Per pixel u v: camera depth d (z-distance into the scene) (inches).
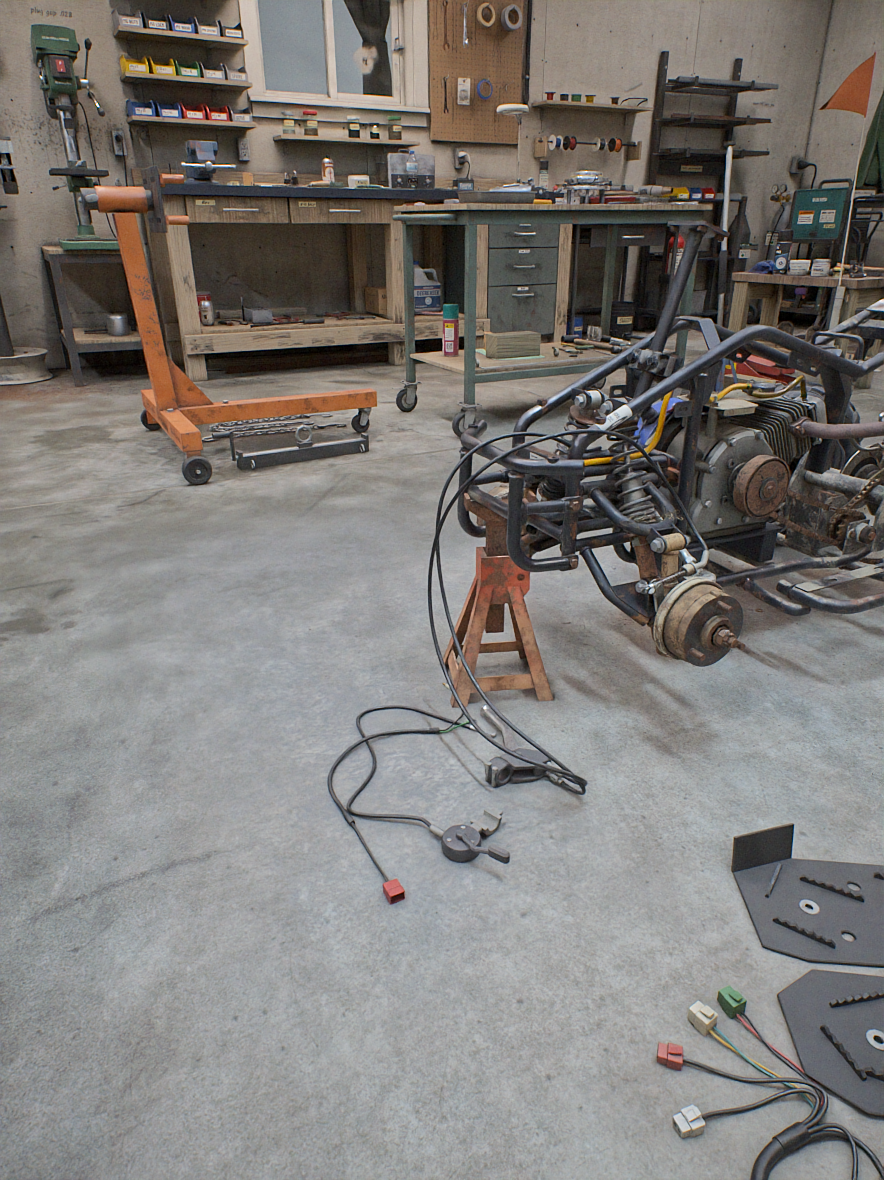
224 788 45.60
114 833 42.32
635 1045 31.46
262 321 170.89
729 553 62.52
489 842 41.56
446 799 44.65
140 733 50.56
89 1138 28.45
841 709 53.01
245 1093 29.79
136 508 90.50
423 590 70.18
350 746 48.57
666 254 223.52
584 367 125.74
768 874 39.35
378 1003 33.10
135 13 158.91
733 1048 31.22
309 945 35.73
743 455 54.26
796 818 43.33
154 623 64.44
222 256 181.52
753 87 217.24
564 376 168.87
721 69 223.11
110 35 158.33
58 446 115.48
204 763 47.72
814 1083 29.46
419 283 190.78
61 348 173.53
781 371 148.57
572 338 144.30
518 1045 31.43
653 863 40.25
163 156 169.44
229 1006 33.02
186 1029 32.12
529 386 158.64
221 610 66.61
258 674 57.12
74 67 157.54
